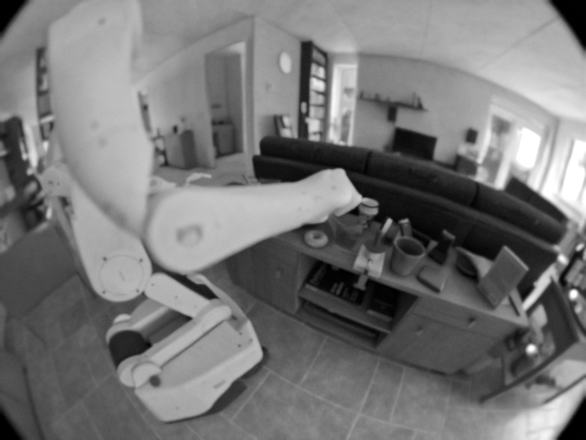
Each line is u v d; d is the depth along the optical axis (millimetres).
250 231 236
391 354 755
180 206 166
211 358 526
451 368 581
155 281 432
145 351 462
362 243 701
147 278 379
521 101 1525
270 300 1072
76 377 446
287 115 2908
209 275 1330
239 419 567
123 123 117
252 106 2517
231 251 221
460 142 2885
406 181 778
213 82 3766
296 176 1013
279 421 574
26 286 420
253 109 2534
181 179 3135
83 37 52
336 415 591
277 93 2831
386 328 712
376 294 847
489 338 420
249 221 232
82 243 235
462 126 2708
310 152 929
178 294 507
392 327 703
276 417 591
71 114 77
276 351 889
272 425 556
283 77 2792
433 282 495
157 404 390
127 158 124
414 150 3433
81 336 681
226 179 3072
